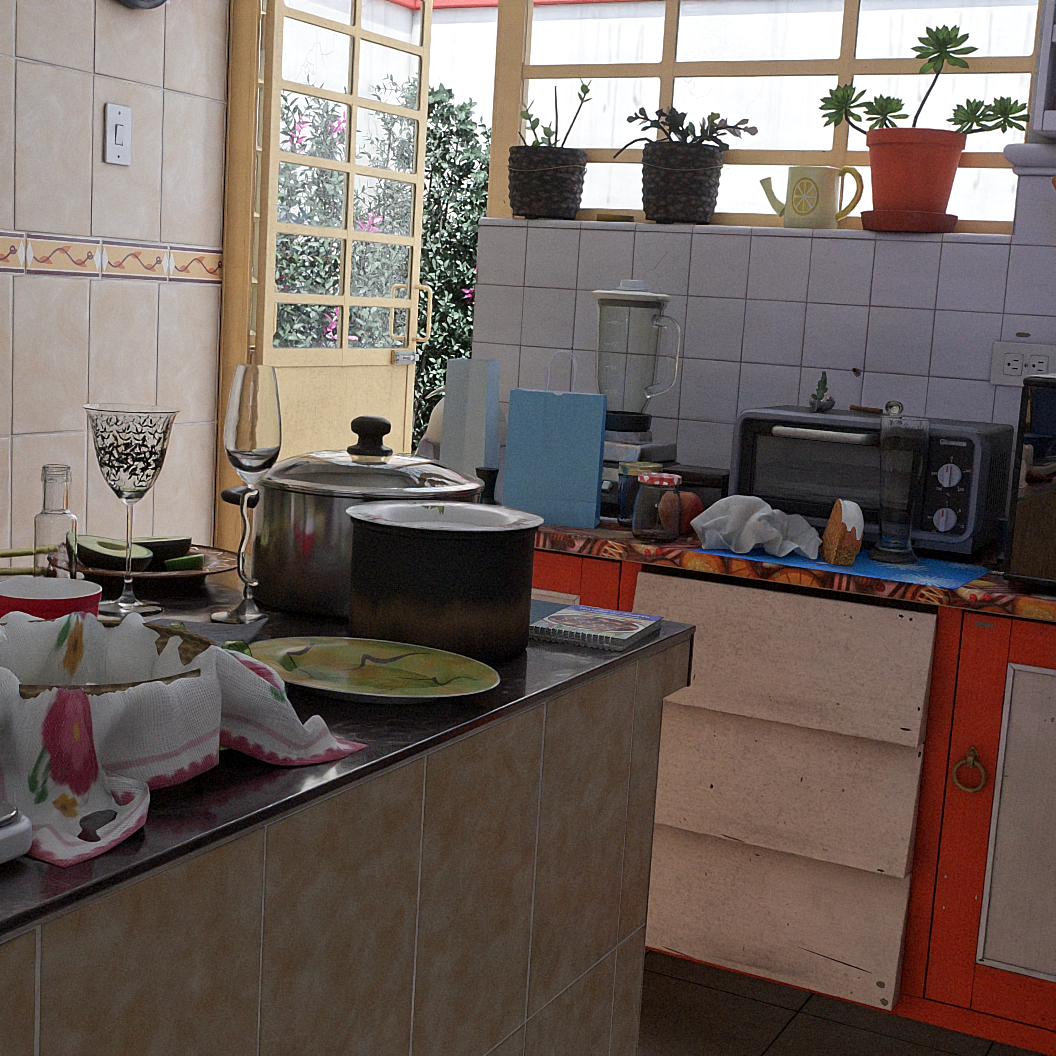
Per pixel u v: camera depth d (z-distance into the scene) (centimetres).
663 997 272.3
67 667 115.3
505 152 306.1
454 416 255.0
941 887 218.0
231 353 343.0
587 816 147.4
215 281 339.7
